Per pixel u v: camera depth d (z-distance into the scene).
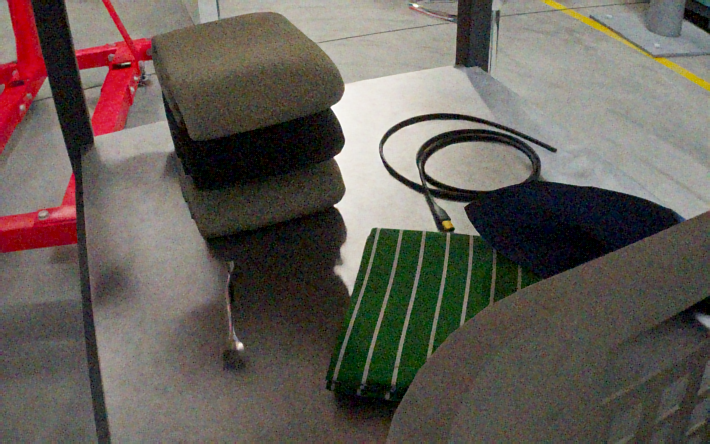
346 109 0.881
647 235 0.545
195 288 0.590
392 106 0.885
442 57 1.809
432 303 0.538
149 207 0.701
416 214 0.677
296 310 0.564
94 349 0.550
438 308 0.533
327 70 0.619
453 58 1.802
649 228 0.545
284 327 0.547
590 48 1.876
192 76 0.601
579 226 0.589
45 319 0.976
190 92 0.586
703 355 0.288
